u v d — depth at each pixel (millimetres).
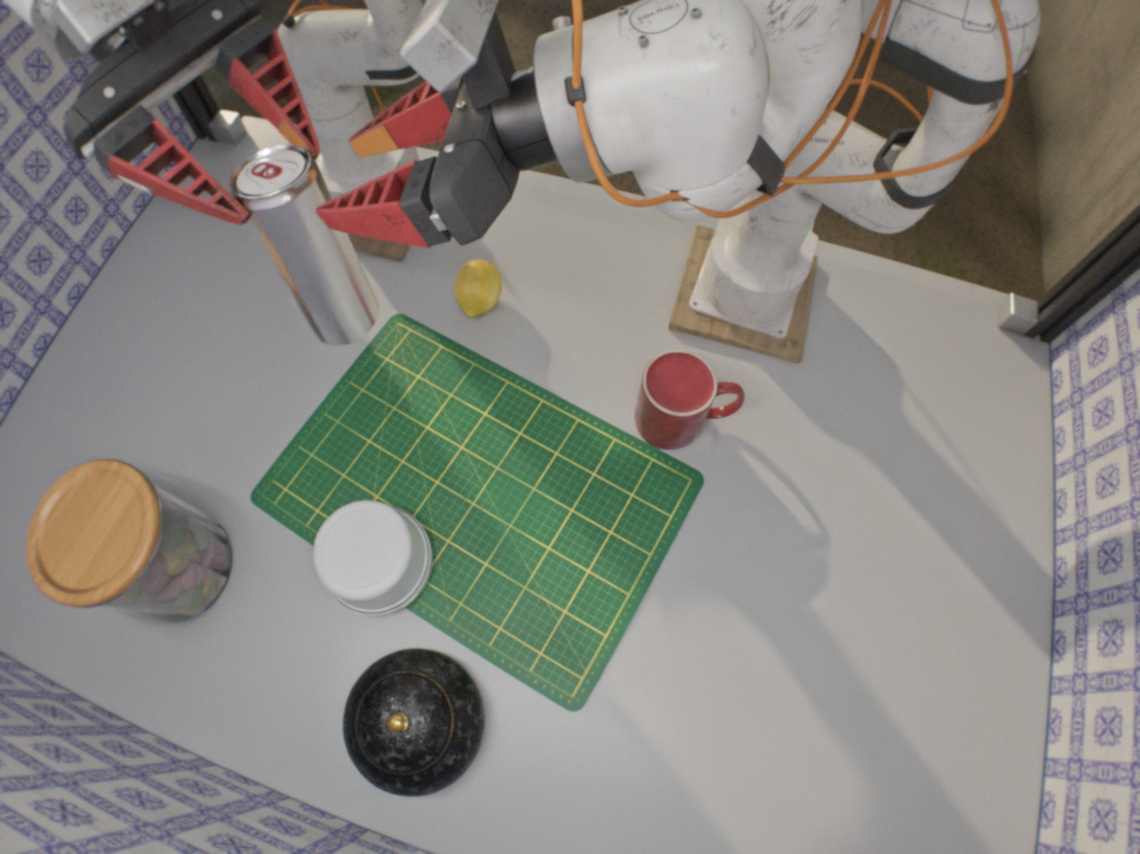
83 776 411
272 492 708
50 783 372
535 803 587
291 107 368
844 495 723
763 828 580
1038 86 2225
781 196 625
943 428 761
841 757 607
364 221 328
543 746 609
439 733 547
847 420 762
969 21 361
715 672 641
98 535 520
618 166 314
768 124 334
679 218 356
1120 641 552
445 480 719
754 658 647
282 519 695
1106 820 492
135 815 389
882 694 632
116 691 613
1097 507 641
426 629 654
